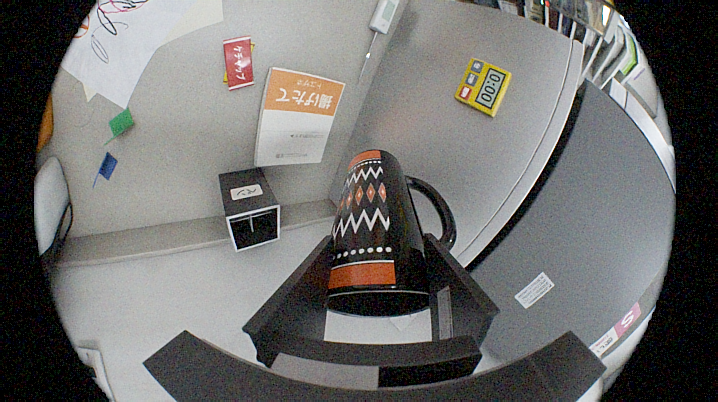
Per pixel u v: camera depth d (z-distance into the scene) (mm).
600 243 84
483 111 183
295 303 52
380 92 309
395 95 288
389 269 86
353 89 307
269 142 261
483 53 168
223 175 247
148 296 119
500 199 193
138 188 149
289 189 366
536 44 106
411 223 118
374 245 99
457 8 166
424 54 234
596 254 87
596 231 92
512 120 166
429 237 94
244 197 228
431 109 247
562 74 94
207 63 142
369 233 106
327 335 210
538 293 155
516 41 126
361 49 258
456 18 175
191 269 195
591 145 93
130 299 92
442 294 64
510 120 168
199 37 112
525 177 165
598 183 90
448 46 202
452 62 206
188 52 115
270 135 254
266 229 283
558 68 95
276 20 156
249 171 275
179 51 105
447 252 72
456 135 227
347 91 303
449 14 180
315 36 203
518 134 164
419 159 275
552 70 103
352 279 86
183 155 188
